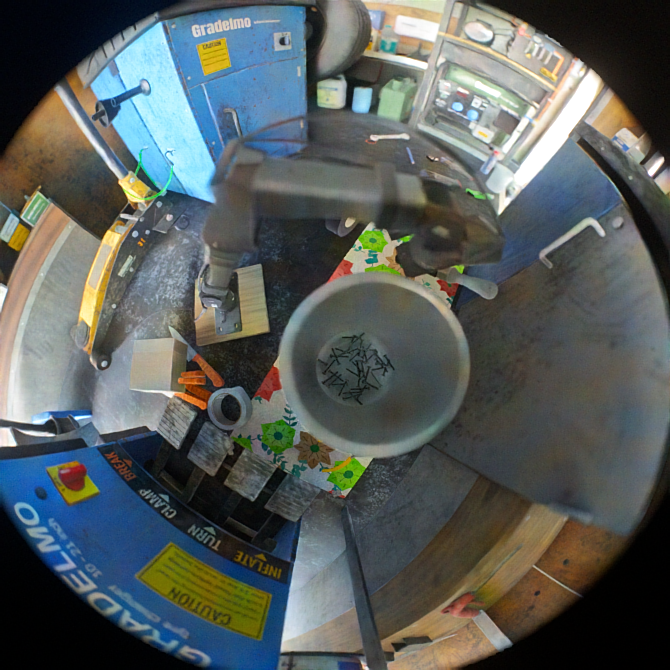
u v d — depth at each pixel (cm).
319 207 18.9
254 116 39.5
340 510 45.6
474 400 30.6
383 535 35.5
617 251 9.5
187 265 60.7
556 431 13.0
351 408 48.6
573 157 15.5
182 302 57.7
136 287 58.4
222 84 23.1
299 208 19.1
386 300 37.4
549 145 59.9
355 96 80.2
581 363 13.4
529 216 33.8
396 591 17.4
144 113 23.4
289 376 27.6
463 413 31.4
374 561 29.3
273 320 57.4
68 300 42.9
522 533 12.5
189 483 33.6
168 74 12.2
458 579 12.4
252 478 34.4
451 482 32.2
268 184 16.0
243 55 17.9
